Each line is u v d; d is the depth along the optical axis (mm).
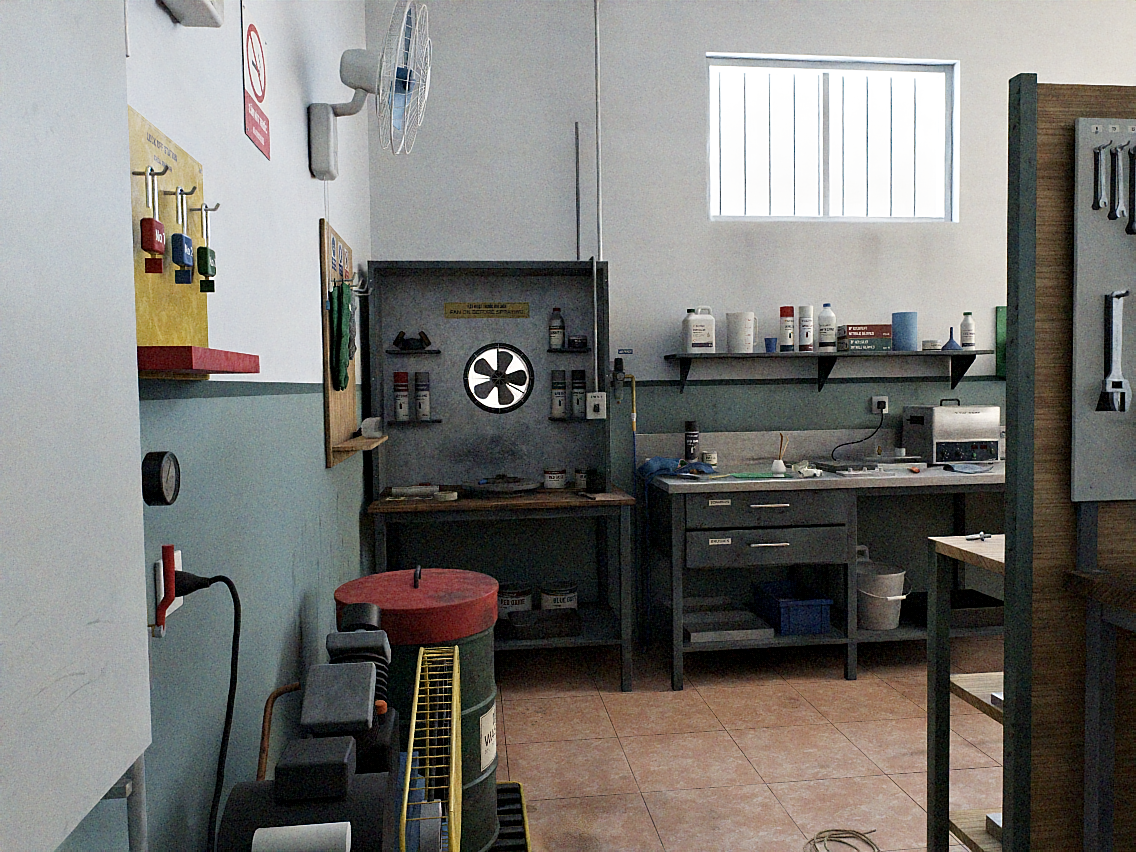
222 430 1470
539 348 3849
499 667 3645
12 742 458
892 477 3369
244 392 1617
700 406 3962
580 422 3886
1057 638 1756
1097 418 1711
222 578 1194
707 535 3302
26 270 482
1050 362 1728
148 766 1111
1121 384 1684
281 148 1984
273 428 1847
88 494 554
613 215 3875
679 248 3918
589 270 3672
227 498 1492
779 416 4010
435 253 3787
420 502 3264
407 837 1395
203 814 1328
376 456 3331
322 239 2462
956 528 4081
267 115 1834
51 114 515
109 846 989
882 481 3363
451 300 3793
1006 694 1776
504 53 3786
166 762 1175
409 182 3761
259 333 1742
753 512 3320
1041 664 1755
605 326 3417
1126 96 1723
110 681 582
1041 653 1754
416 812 1549
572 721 3047
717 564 3312
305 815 1131
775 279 3979
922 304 4071
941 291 4080
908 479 3376
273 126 1906
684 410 3954
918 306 4069
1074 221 1697
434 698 1423
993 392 4134
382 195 3749
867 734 2896
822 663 3633
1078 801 1778
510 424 3848
